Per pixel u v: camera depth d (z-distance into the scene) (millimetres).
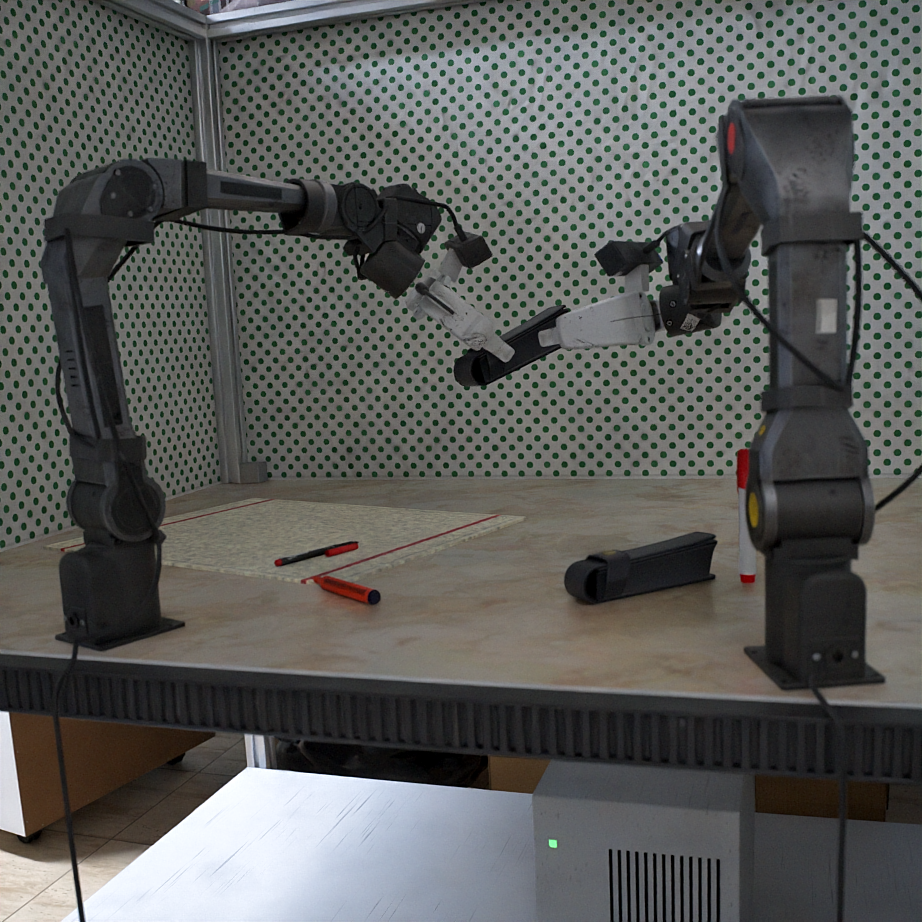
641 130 1687
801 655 756
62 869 2129
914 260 1592
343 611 1036
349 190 1117
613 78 1688
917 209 1580
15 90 1444
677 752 744
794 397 757
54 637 991
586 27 1689
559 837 1205
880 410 1641
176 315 1836
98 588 946
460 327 1125
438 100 1781
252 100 1885
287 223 1122
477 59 1750
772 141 755
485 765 2415
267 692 844
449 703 793
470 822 1768
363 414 1911
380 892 1558
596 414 1781
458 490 1751
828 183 741
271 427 1973
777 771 723
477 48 1748
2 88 1419
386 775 2318
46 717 2193
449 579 1144
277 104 1872
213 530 1483
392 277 1173
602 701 765
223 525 1518
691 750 740
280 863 1658
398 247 1172
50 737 2203
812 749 717
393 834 1739
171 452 1821
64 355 948
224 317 1924
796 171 745
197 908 1533
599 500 1587
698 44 1640
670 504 1523
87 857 2177
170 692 869
